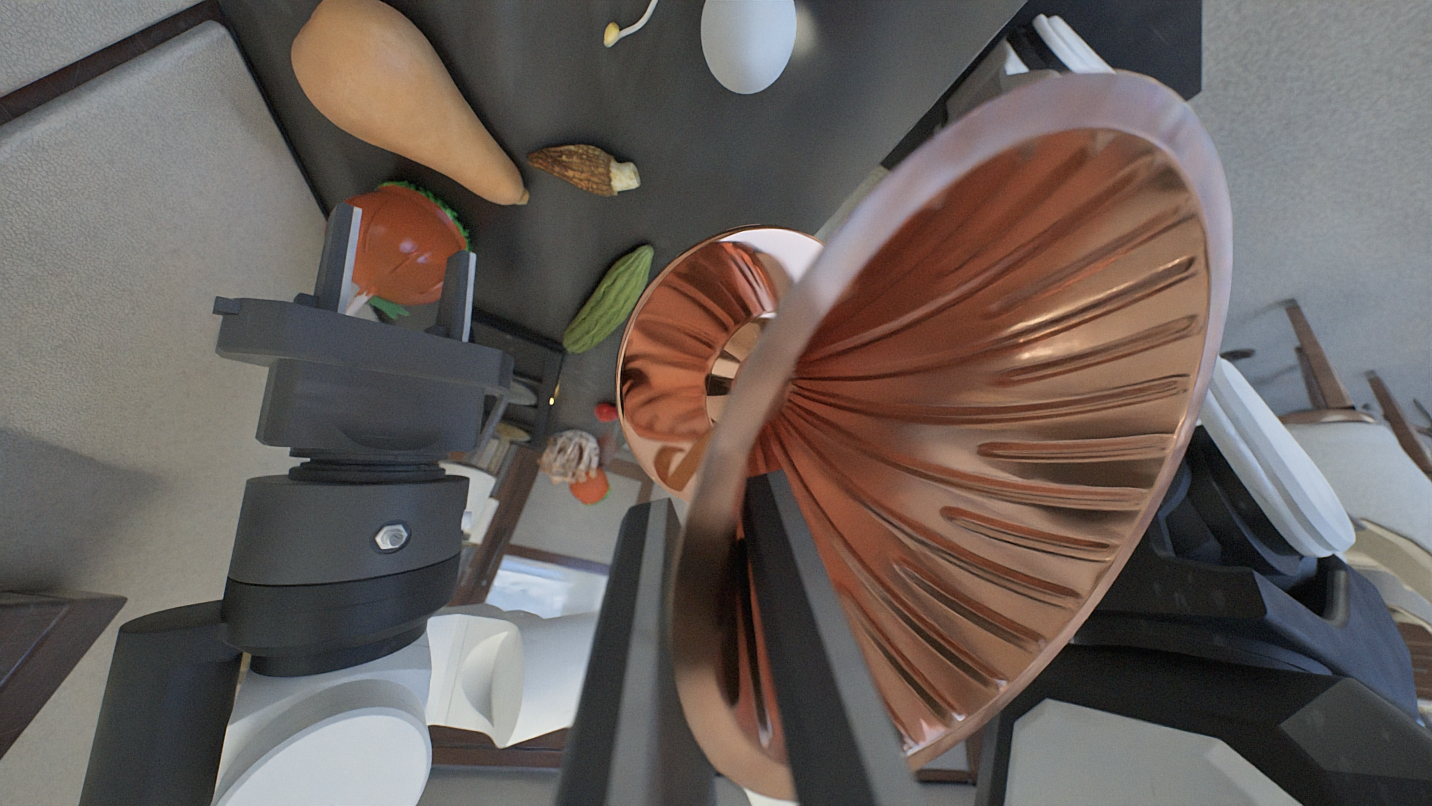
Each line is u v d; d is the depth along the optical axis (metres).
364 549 0.175
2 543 0.219
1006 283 0.080
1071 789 0.219
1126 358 0.081
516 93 0.242
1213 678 0.216
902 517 0.109
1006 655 0.090
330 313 0.180
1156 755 0.200
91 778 0.145
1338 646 0.232
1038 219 0.063
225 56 0.232
